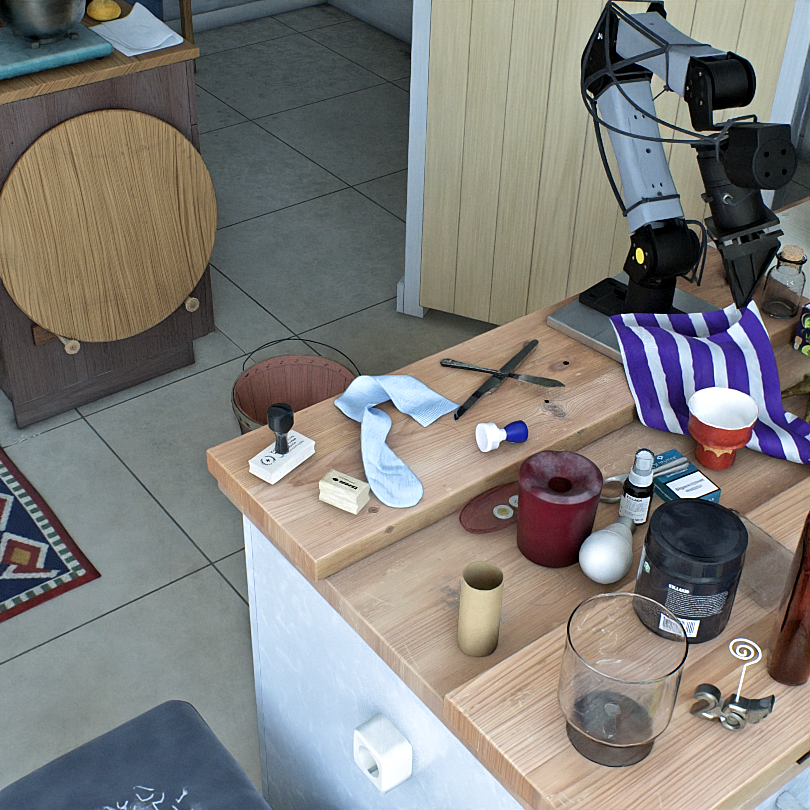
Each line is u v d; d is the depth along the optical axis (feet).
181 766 5.224
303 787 5.688
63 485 8.838
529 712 3.882
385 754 4.488
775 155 4.501
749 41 8.299
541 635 4.295
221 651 7.631
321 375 9.254
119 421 9.446
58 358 9.223
